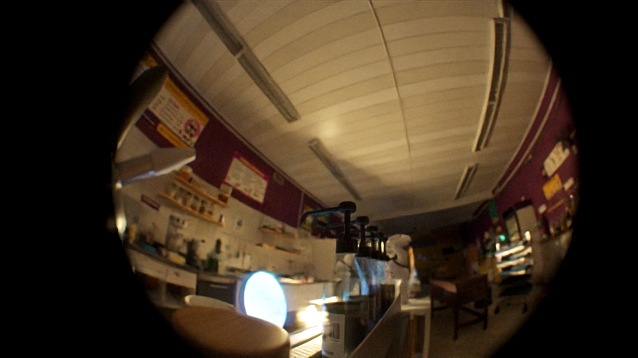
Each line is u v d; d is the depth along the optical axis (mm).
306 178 3896
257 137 2724
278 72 1753
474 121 2237
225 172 2211
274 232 2727
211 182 1941
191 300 203
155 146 1129
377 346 172
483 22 945
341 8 1146
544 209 1739
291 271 3078
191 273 940
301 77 1840
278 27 1271
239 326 66
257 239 2531
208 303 244
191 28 932
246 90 1916
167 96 1240
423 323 2007
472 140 2617
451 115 2213
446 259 8205
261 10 1061
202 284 1002
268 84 1878
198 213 1494
